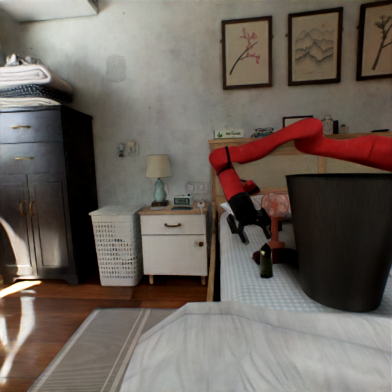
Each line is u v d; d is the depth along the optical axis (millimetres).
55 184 1745
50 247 1804
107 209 1835
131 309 1485
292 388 232
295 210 601
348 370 243
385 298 584
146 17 1957
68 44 2049
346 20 1807
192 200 1891
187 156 2044
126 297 1640
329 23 1810
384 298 584
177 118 2018
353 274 513
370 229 487
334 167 1759
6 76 1742
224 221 1505
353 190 485
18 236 1823
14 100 1745
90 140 2066
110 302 1584
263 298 606
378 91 1834
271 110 1932
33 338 1271
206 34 1922
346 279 520
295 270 744
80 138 1914
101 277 1807
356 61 1828
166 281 1853
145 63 1998
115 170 2124
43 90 1712
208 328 307
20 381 1022
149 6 1945
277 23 1858
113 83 2044
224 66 1913
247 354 265
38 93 1715
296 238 618
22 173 1785
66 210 1758
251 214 796
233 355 265
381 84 1827
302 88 1889
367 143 690
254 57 1892
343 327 286
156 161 1835
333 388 230
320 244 543
